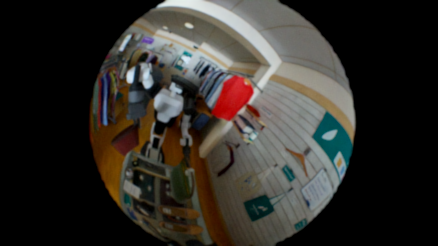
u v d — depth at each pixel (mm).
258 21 663
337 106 376
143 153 1066
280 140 989
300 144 755
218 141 1997
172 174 482
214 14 667
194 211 371
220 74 1742
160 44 2680
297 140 803
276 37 802
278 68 1386
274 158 957
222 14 685
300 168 641
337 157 262
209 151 2099
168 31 2302
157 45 2641
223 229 783
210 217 961
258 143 1237
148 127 1705
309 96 779
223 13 672
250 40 1047
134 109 288
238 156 1423
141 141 1327
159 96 674
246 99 1462
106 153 460
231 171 1393
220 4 486
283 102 1124
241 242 389
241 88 1332
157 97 677
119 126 1035
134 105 282
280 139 993
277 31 650
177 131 2330
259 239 306
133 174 303
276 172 852
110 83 394
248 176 1082
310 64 711
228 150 1454
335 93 406
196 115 2242
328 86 514
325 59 317
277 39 833
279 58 1297
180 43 3042
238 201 1007
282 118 1068
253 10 445
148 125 1743
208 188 1527
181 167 491
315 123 659
